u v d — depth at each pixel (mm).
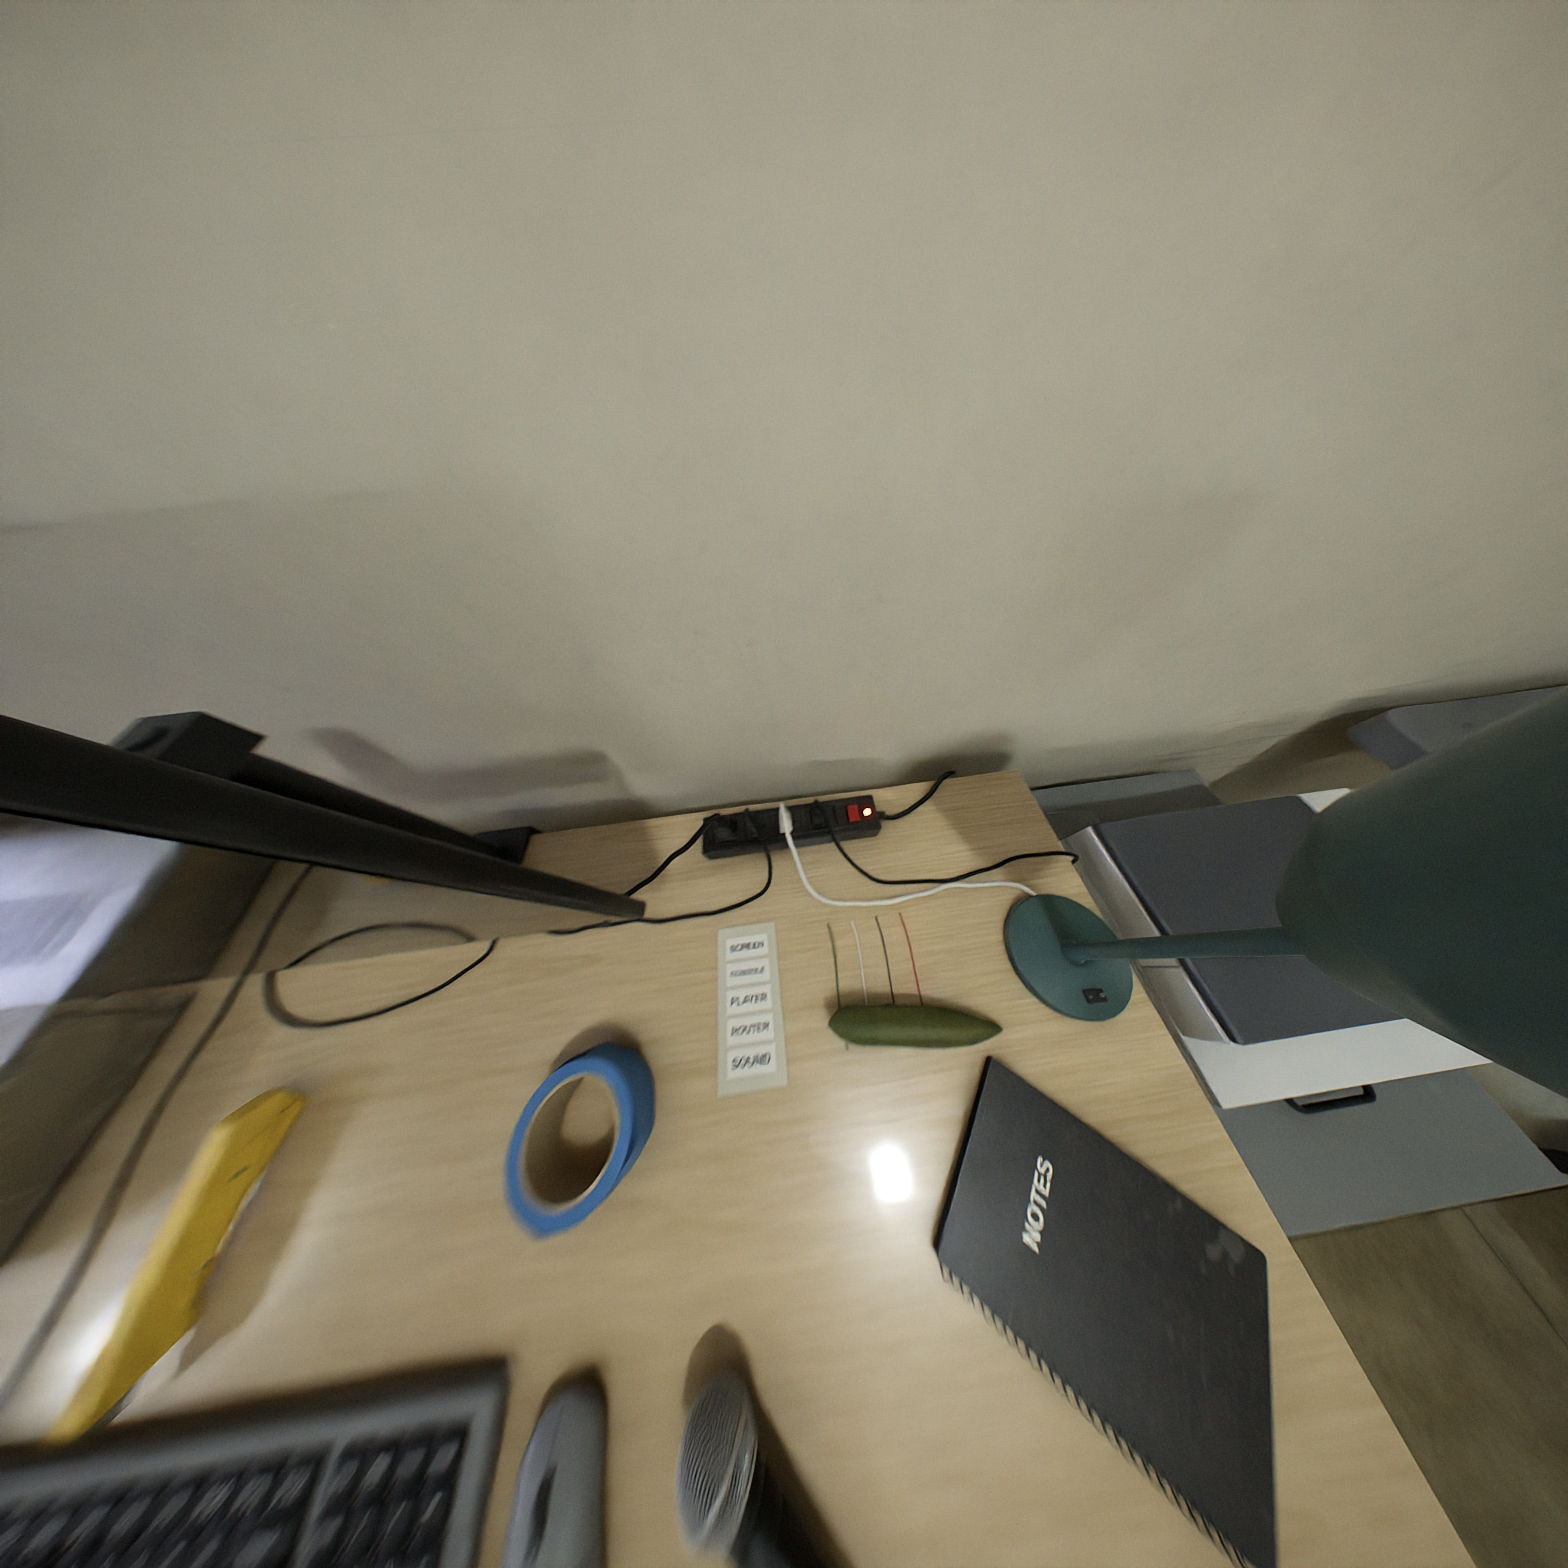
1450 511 283
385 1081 335
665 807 561
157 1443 227
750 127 119
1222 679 451
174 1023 369
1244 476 239
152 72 102
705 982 369
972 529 246
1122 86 121
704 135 119
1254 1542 197
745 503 214
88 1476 219
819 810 385
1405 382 205
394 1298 264
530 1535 197
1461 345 194
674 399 172
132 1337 238
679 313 150
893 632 315
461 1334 254
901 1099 313
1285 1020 324
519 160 119
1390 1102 394
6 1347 259
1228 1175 280
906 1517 211
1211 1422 217
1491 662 505
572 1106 320
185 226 121
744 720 396
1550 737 100
